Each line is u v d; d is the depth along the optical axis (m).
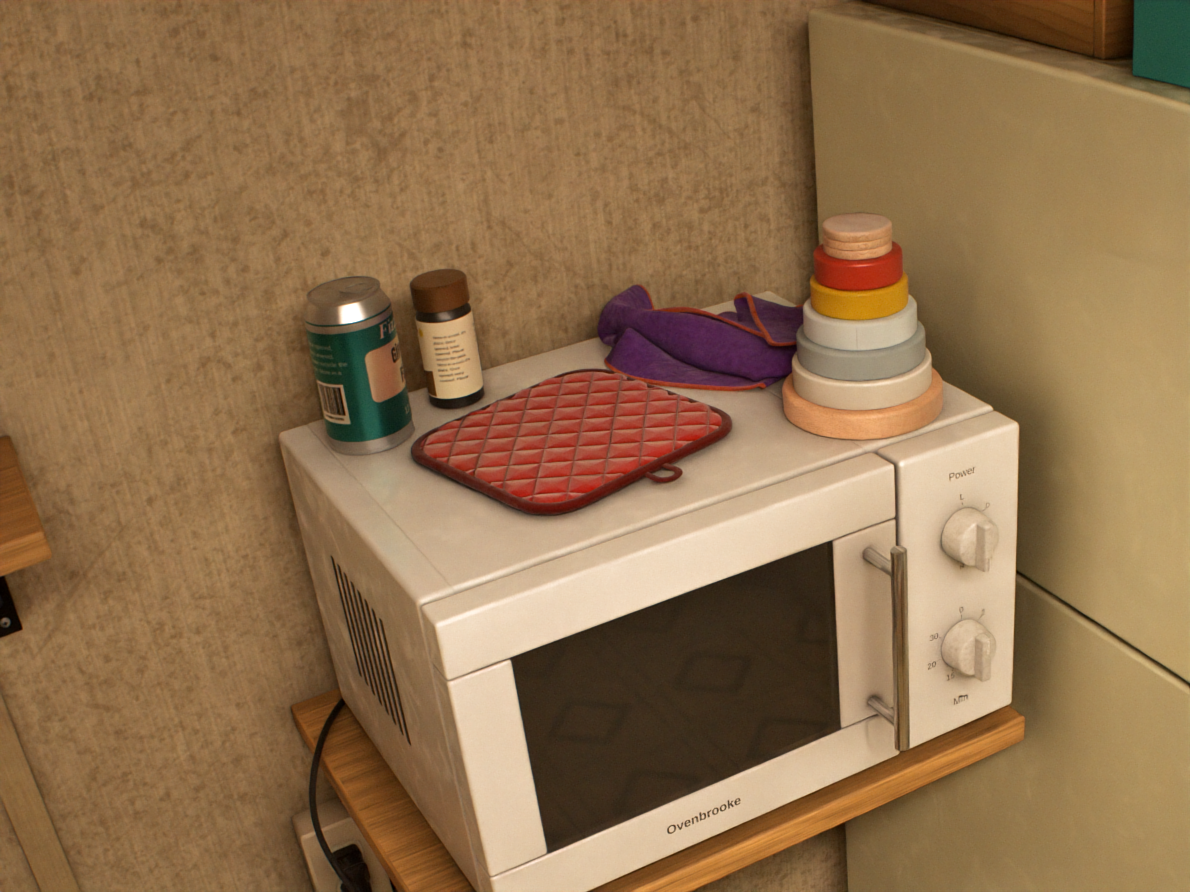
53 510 1.151
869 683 1.173
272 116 1.105
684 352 1.222
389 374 1.121
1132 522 1.129
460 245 1.243
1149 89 0.966
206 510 1.226
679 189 1.329
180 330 1.144
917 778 1.248
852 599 1.123
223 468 1.218
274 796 1.389
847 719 1.178
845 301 1.079
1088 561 1.191
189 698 1.295
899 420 1.110
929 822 1.566
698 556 1.027
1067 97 1.019
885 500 1.095
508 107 1.207
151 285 1.115
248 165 1.113
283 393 1.218
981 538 1.124
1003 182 1.112
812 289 1.097
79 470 1.149
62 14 0.979
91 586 1.198
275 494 1.255
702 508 1.050
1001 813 1.438
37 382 1.098
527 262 1.284
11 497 1.008
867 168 1.253
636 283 1.351
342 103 1.130
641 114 1.275
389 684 1.124
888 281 1.080
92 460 1.151
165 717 1.290
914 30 1.144
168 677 1.275
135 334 1.125
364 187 1.174
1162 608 1.134
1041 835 1.391
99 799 1.288
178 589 1.244
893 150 1.213
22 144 1.008
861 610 1.133
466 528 1.035
